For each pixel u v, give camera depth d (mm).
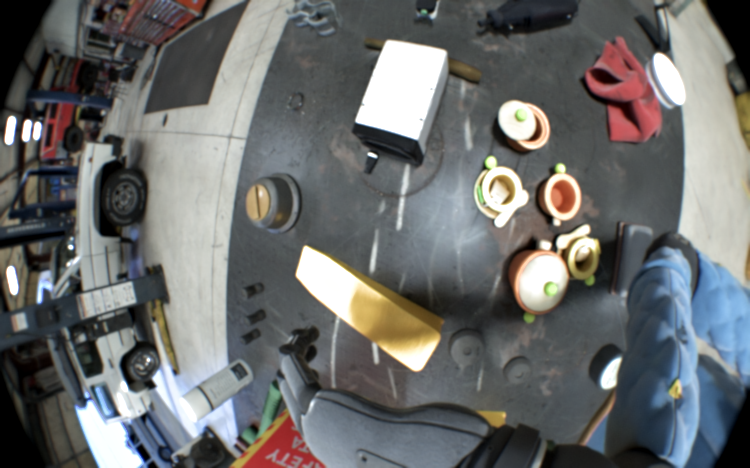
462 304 325
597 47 200
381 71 246
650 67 149
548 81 248
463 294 323
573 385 273
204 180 1679
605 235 246
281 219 363
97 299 1206
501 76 271
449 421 81
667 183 184
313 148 371
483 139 293
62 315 701
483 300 315
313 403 105
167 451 4955
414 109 240
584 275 234
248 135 414
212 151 1620
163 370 2761
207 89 1613
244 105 1470
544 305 219
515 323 303
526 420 304
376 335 332
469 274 318
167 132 1921
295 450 305
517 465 53
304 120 371
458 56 286
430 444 75
